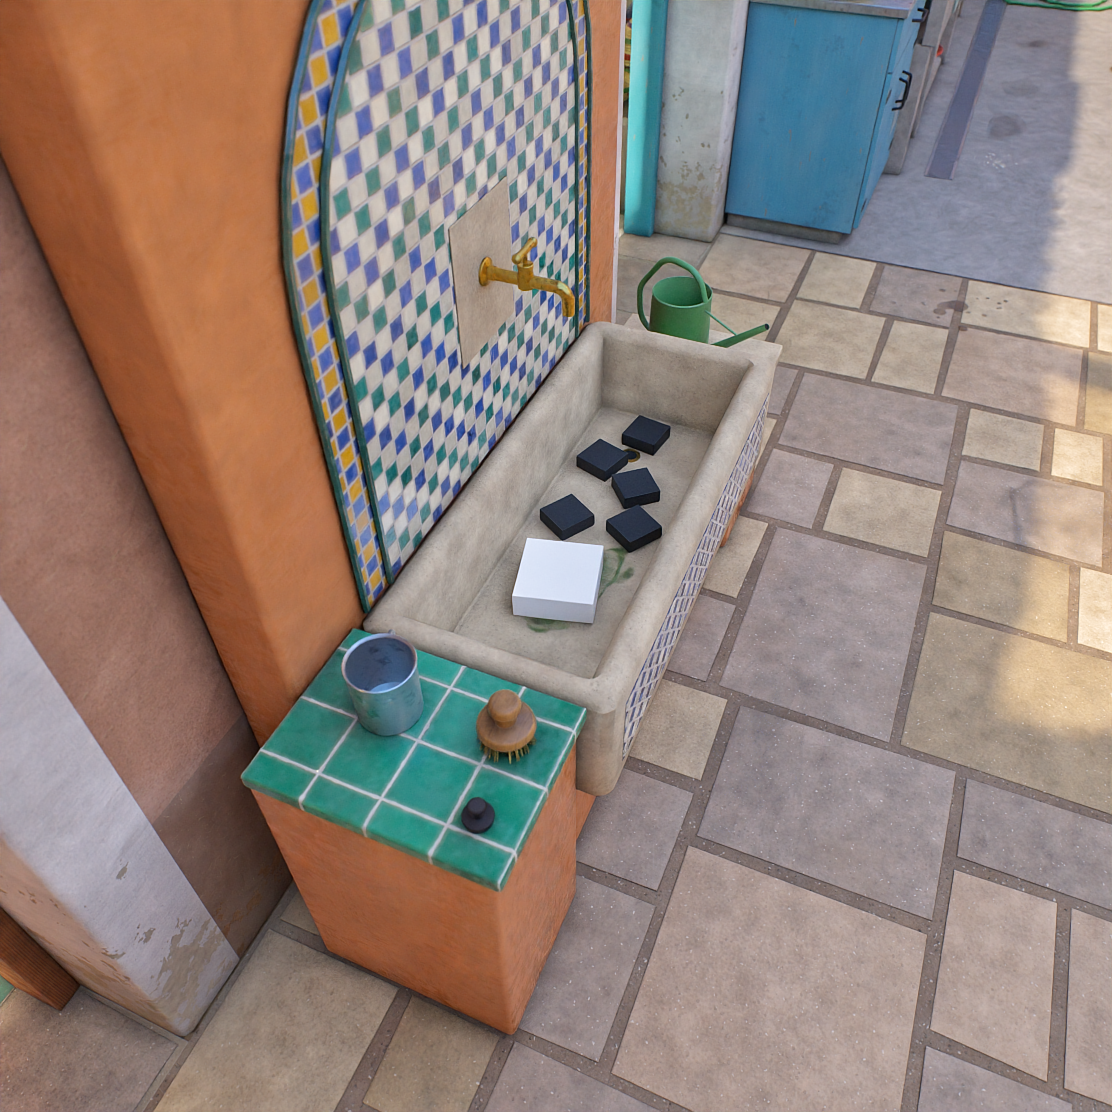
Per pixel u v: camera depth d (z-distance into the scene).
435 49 1.229
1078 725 2.062
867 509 2.563
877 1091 1.556
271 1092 1.563
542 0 1.471
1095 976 1.684
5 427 0.951
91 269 0.909
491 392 1.709
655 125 3.380
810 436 2.790
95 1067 1.592
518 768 1.288
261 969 1.704
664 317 2.156
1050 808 1.920
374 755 1.304
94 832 1.247
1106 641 2.229
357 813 1.242
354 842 1.286
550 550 1.801
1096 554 2.434
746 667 2.183
